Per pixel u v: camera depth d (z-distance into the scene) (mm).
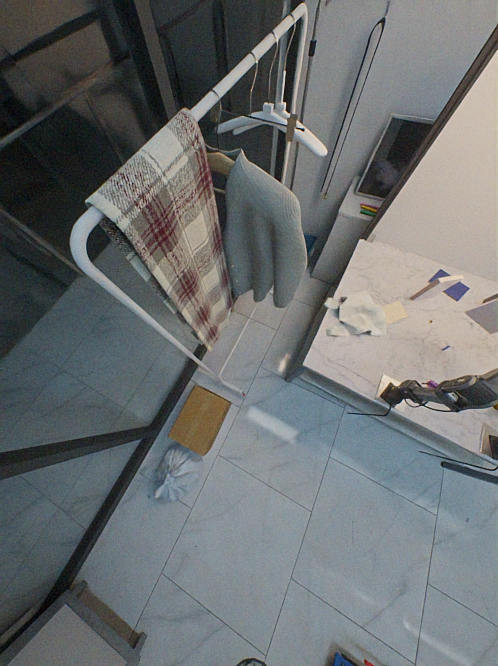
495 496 1447
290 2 1033
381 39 1004
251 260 810
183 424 1440
